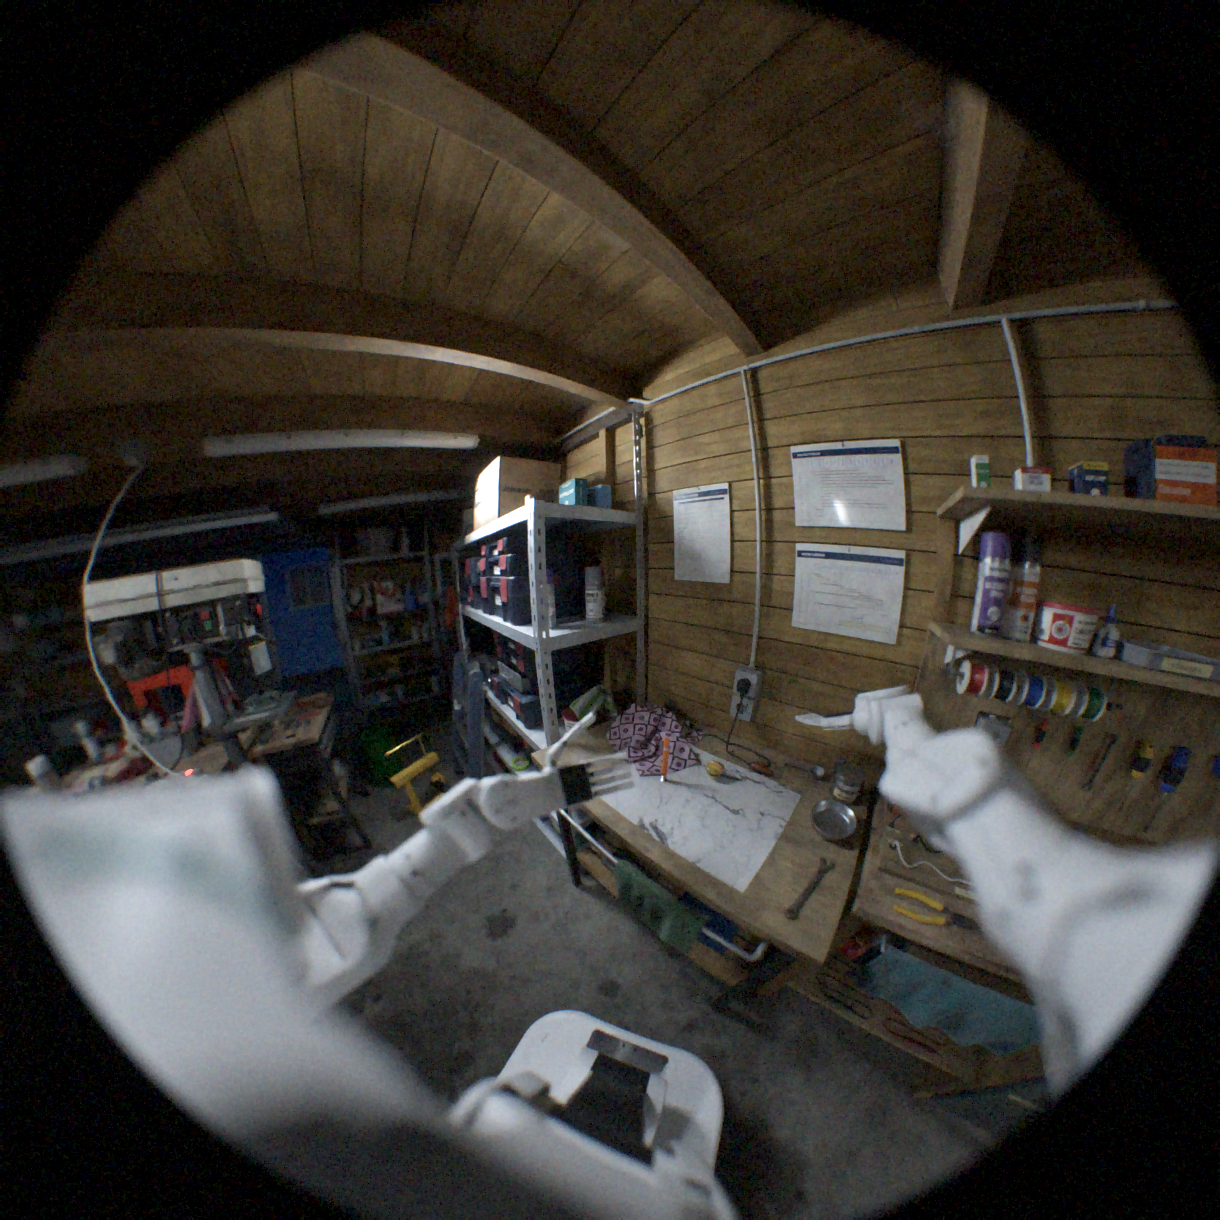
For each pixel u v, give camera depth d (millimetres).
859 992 262
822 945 219
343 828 1035
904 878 253
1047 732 191
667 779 724
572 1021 311
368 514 2371
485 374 849
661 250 276
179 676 479
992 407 204
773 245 272
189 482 442
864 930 430
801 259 286
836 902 283
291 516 1477
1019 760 235
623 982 572
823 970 365
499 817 329
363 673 2293
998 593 240
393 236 190
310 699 1101
